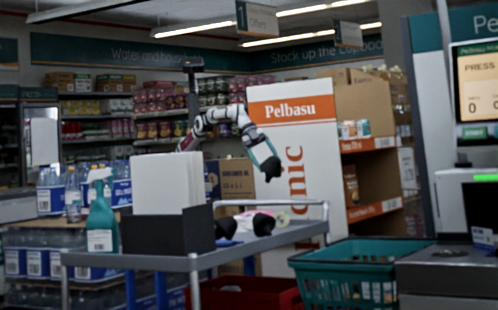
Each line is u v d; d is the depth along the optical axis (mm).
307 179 3016
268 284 2889
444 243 2094
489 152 2402
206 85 9605
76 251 2490
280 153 3099
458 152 2329
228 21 11250
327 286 2262
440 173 2202
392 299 1982
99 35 12343
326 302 2073
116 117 11914
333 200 2941
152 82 12689
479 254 1907
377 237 2427
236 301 2666
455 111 2265
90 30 12192
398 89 5887
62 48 11609
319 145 2999
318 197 2980
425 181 2506
